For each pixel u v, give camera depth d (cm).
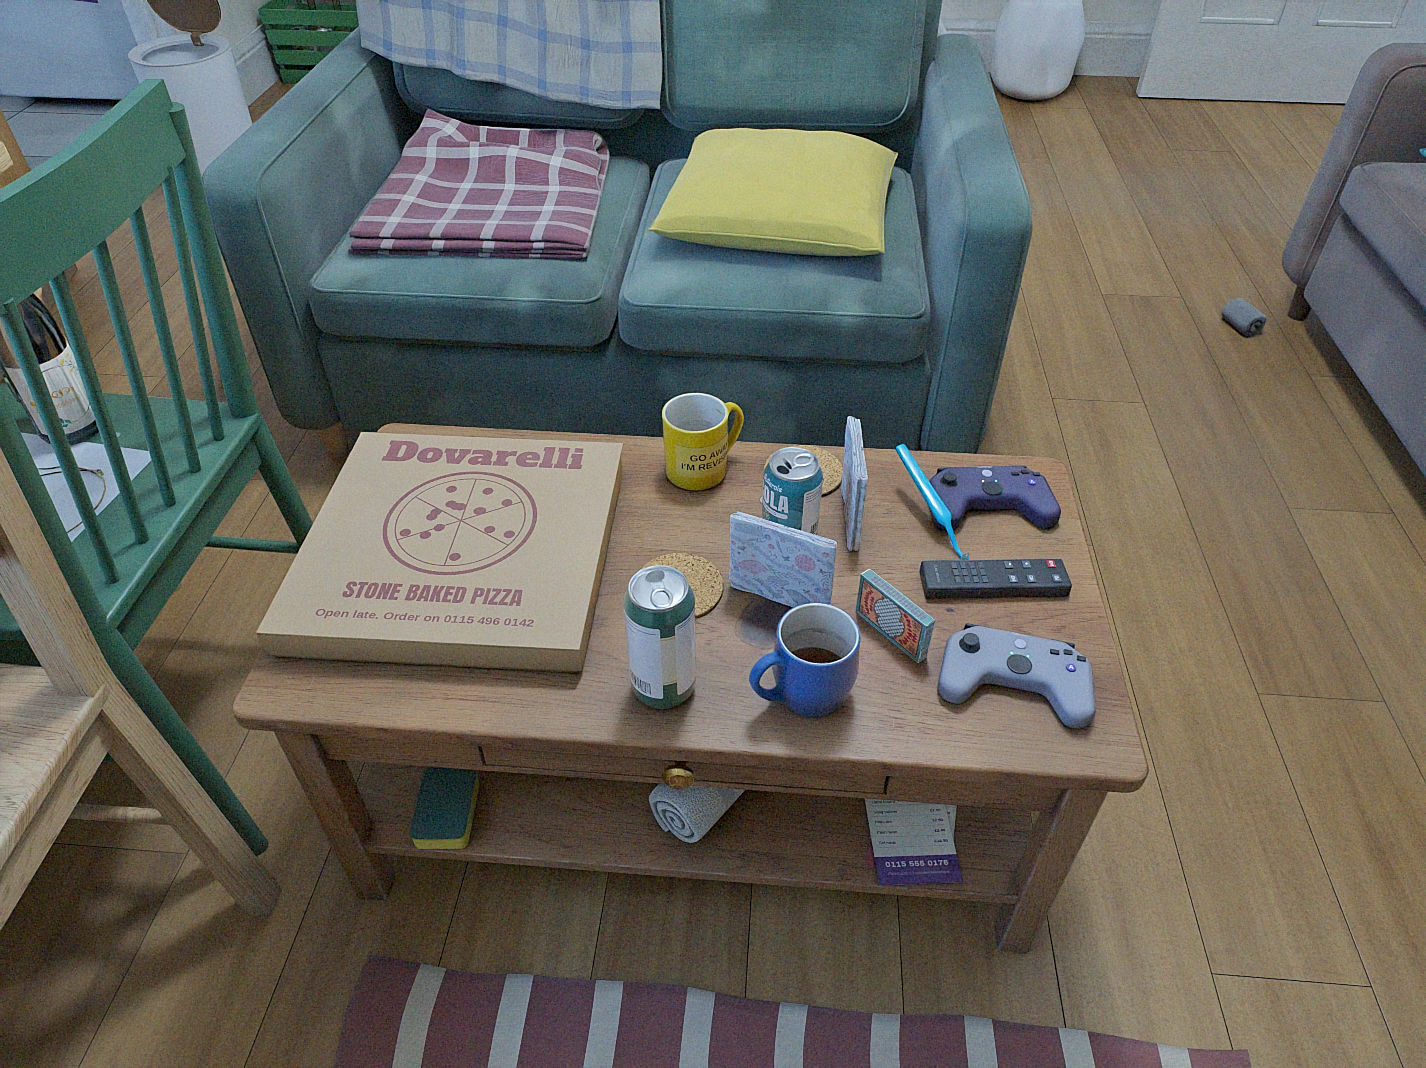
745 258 166.0
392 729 98.0
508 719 98.4
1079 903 129.4
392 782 127.2
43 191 85.4
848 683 95.4
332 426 189.5
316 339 173.7
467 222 168.1
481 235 164.7
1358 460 195.5
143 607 112.1
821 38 181.4
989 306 154.3
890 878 117.4
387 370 175.1
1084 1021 118.8
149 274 103.6
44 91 321.7
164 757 107.9
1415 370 180.4
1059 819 103.4
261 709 99.3
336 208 176.4
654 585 91.4
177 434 127.6
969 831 122.3
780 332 159.4
